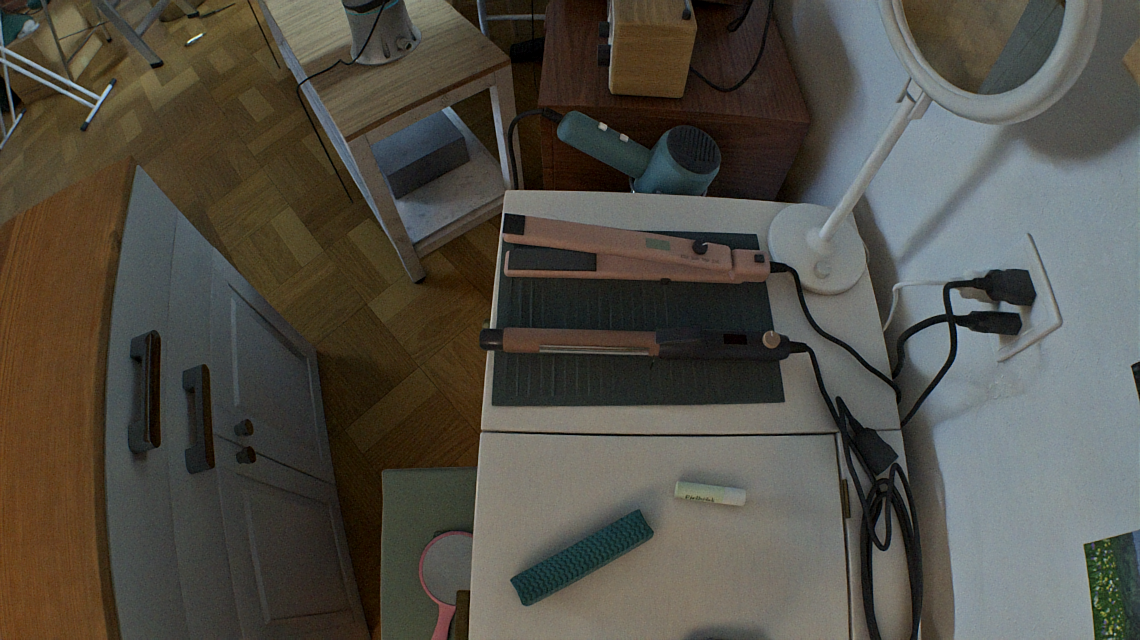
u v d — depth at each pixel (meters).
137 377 0.574
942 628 0.446
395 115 0.946
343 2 0.882
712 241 0.613
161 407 0.614
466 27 1.052
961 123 0.455
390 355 1.350
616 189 0.927
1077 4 0.200
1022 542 0.358
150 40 2.038
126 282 0.589
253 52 1.915
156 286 0.666
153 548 0.503
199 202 1.562
